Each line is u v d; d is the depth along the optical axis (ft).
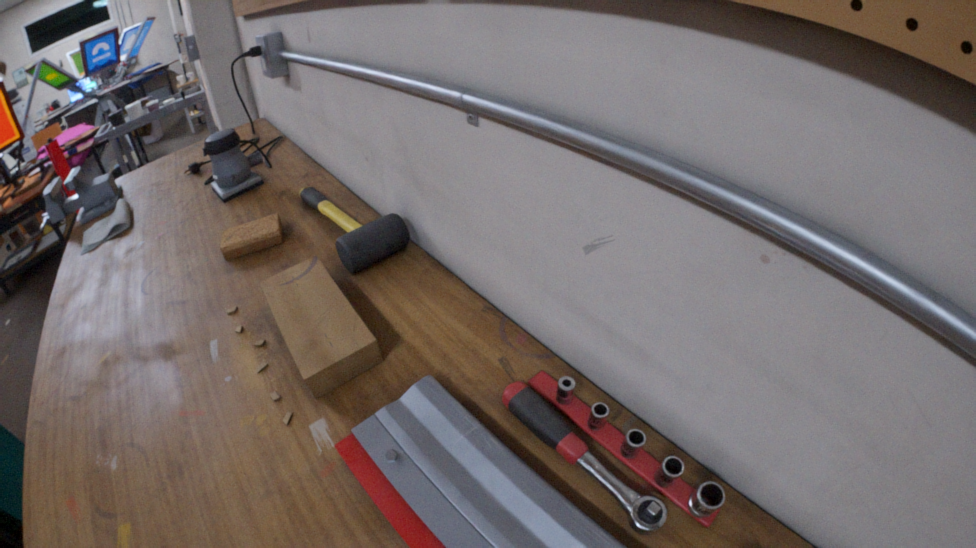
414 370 1.446
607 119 0.892
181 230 2.238
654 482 1.078
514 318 1.646
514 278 1.510
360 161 2.204
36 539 0.686
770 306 0.768
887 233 0.515
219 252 2.031
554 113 1.005
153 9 15.673
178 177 2.939
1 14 8.765
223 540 0.901
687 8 0.622
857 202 0.542
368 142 2.000
